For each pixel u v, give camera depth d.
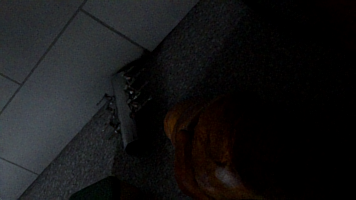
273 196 0.280
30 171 0.586
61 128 0.544
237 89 0.365
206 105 0.312
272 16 0.357
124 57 0.486
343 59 0.300
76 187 0.507
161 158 0.408
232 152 0.287
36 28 0.461
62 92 0.511
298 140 0.268
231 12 0.406
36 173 0.589
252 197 0.294
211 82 0.393
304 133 0.273
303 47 0.329
